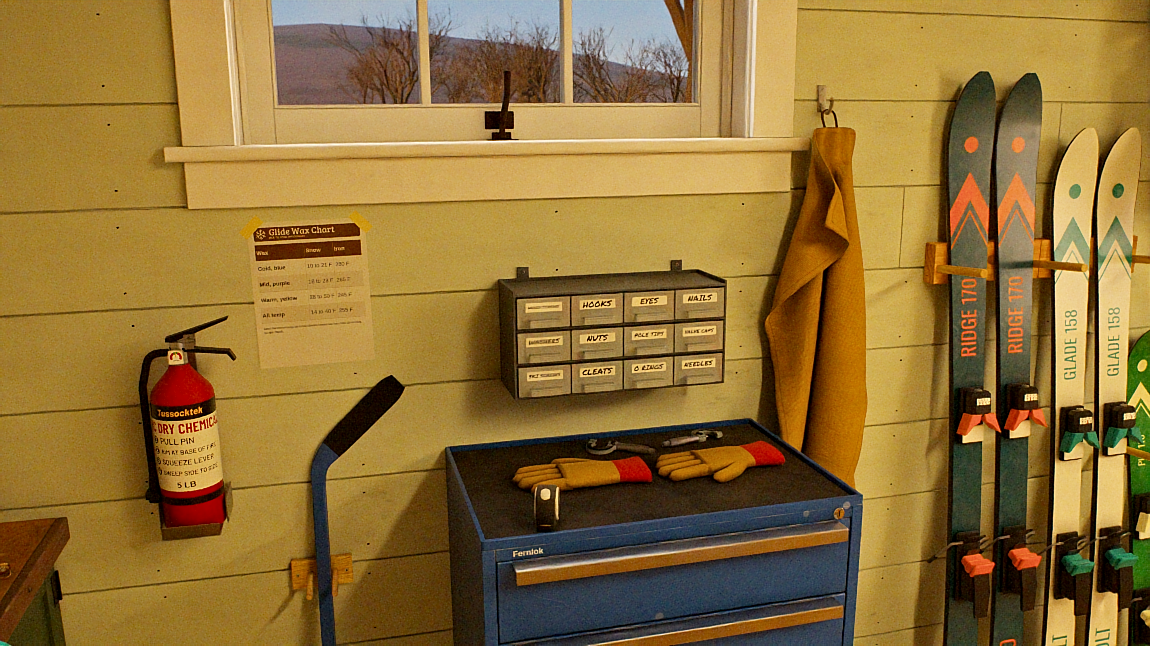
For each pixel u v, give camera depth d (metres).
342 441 1.812
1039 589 2.381
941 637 2.329
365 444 1.844
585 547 1.496
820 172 1.886
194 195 1.651
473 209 1.800
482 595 1.475
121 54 1.587
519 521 1.546
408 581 1.929
